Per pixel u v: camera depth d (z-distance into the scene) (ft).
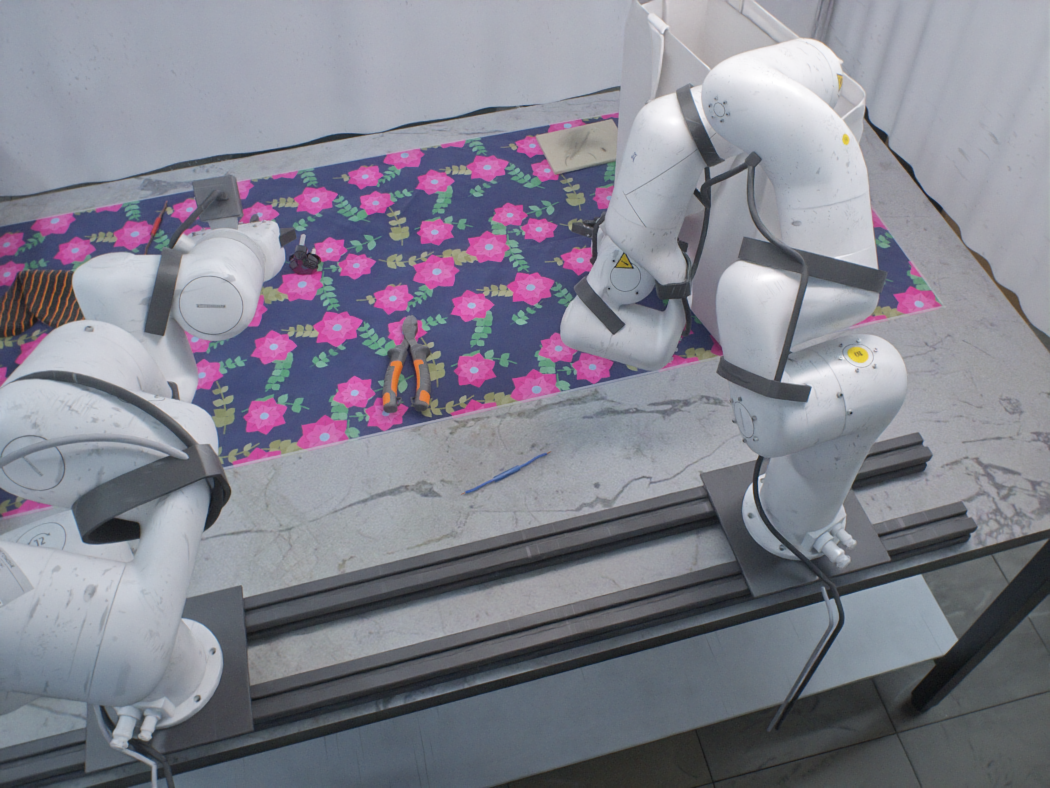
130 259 2.590
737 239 3.926
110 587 1.730
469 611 3.642
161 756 3.125
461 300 4.669
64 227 5.066
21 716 3.410
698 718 5.460
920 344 4.443
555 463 4.062
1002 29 4.266
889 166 5.261
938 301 4.609
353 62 5.148
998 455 4.044
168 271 2.554
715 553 3.778
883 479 3.953
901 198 5.091
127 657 1.693
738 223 3.870
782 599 3.649
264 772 5.311
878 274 2.775
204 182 3.032
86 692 1.703
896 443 3.935
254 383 4.364
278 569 3.768
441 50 5.242
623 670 5.649
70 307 4.654
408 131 5.534
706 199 3.094
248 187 5.241
